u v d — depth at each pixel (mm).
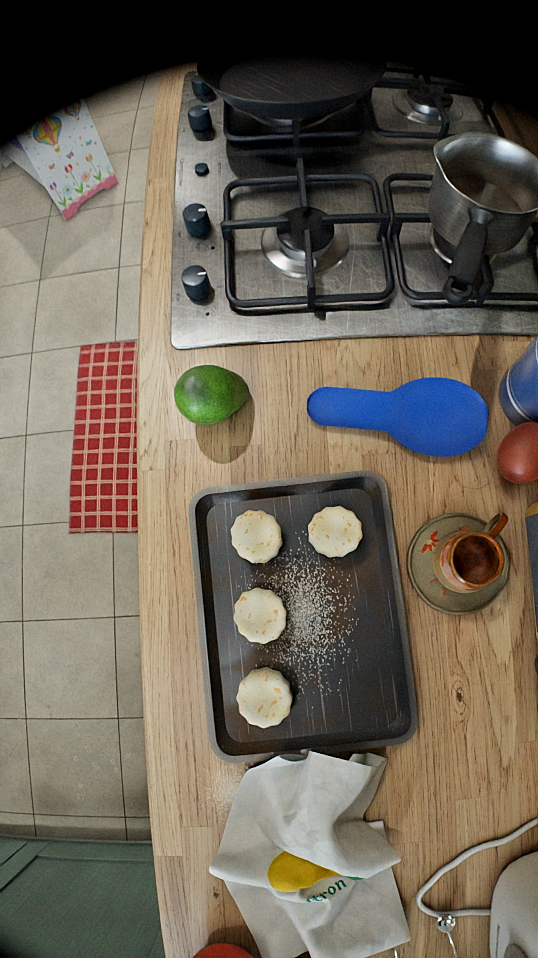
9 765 1358
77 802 1344
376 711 489
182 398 456
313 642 498
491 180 505
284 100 530
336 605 502
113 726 1371
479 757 483
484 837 472
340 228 549
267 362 538
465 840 473
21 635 1406
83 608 1414
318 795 422
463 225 467
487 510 514
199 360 539
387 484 519
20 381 1507
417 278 543
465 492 517
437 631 500
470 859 470
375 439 525
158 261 557
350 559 508
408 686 478
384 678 493
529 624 499
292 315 538
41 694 1384
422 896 466
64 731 1371
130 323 1525
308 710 490
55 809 1342
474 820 475
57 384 1503
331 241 537
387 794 480
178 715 492
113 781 1352
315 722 488
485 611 501
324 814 412
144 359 541
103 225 1578
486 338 539
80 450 1468
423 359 536
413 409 521
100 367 1502
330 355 538
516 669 494
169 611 506
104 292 1542
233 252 550
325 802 417
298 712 490
